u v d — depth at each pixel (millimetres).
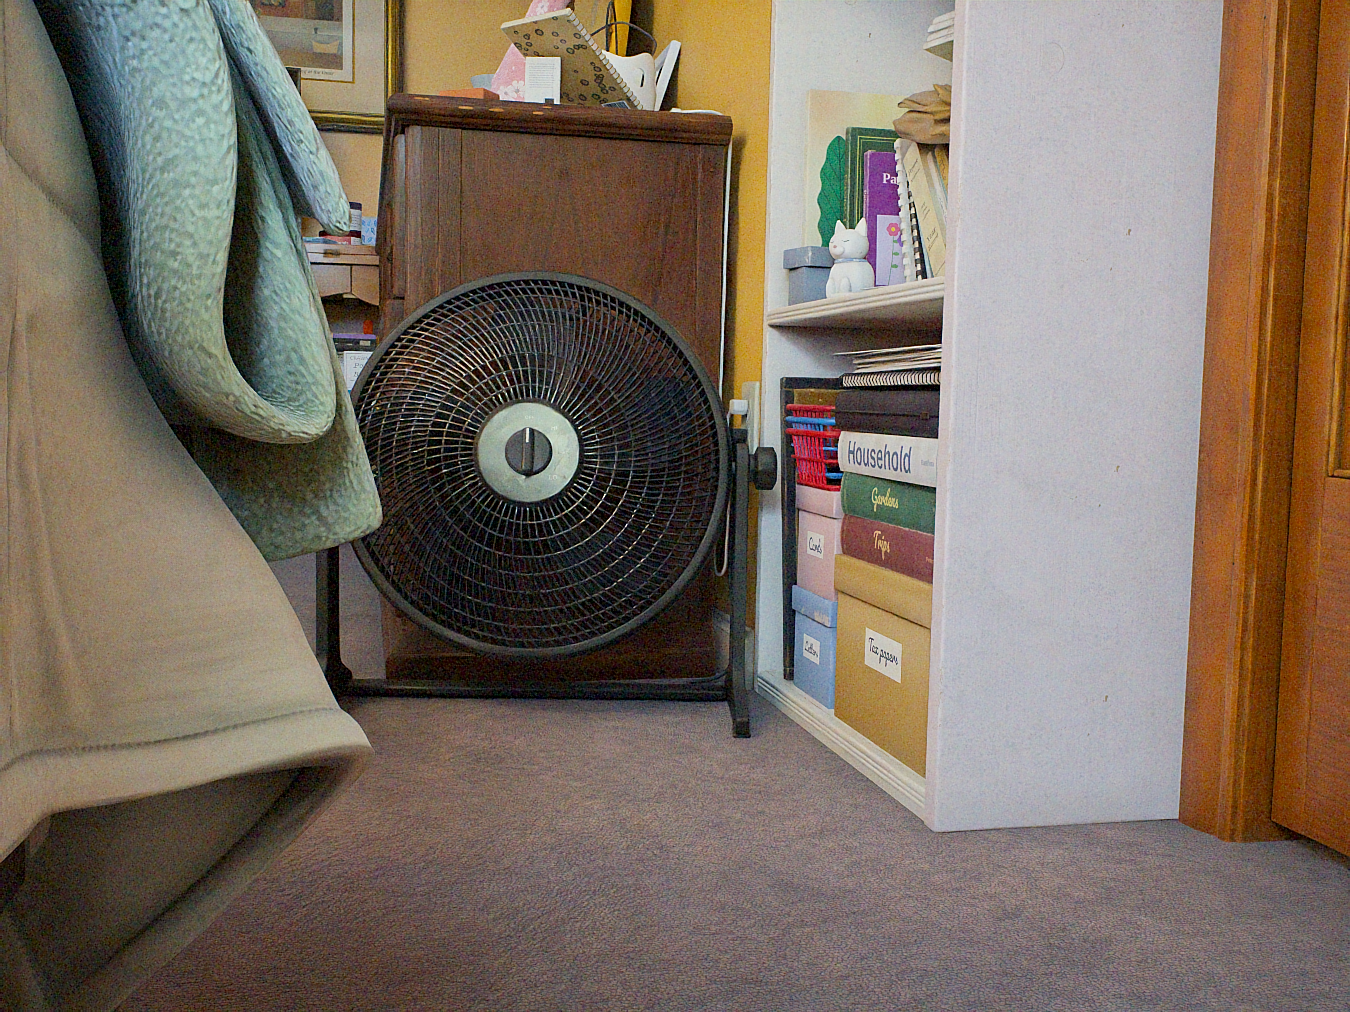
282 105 548
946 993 897
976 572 1215
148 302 574
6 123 471
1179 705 1275
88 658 547
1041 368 1212
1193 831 1250
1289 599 1191
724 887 1083
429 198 1767
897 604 1354
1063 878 1119
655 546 1585
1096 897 1078
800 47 1731
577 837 1197
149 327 581
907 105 1524
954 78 1189
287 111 549
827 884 1094
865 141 1728
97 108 623
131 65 549
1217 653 1230
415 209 1764
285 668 615
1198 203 1232
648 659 1868
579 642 1595
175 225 553
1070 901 1068
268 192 585
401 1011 855
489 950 951
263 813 679
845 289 1603
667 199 1843
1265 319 1181
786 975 920
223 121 535
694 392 1872
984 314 1195
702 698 1725
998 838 1218
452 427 1657
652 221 1841
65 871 681
